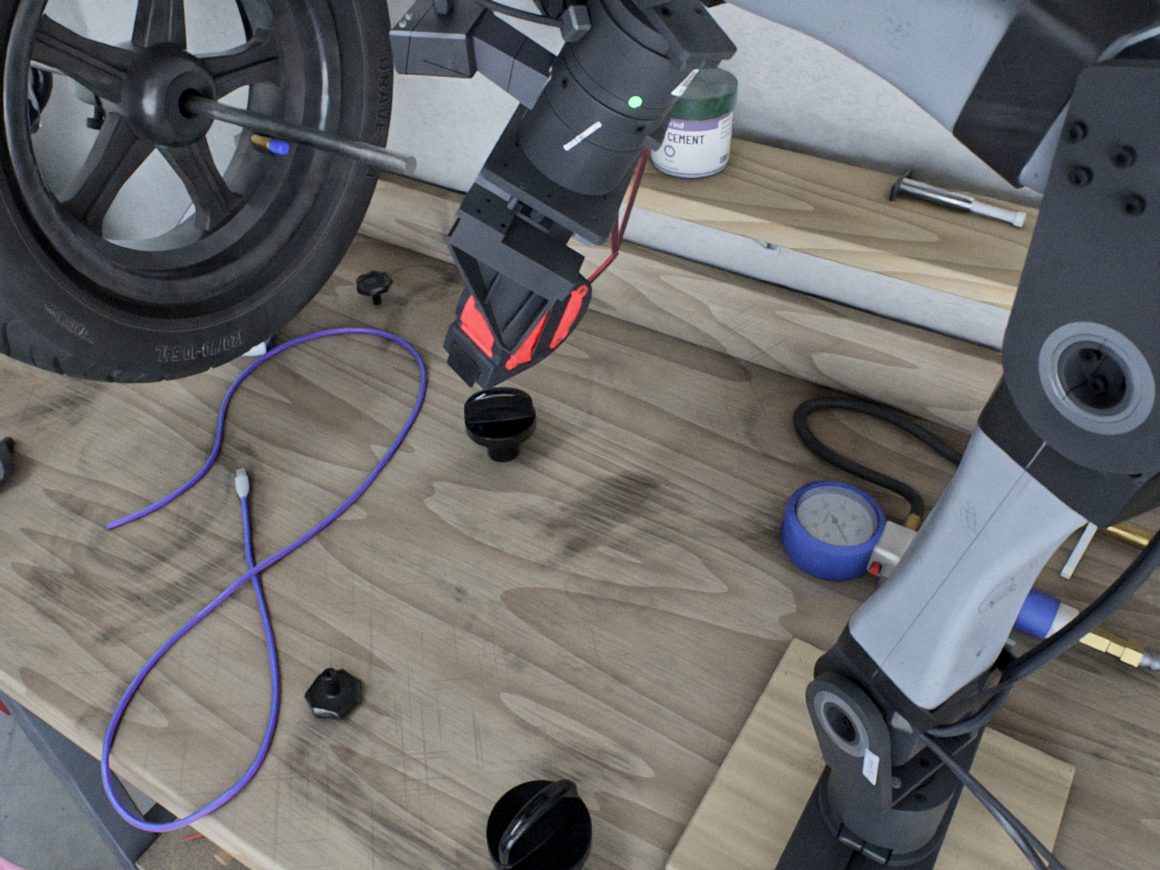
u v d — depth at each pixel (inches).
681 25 17.64
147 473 33.05
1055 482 13.44
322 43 29.95
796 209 28.05
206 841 50.89
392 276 41.72
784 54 30.14
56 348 24.99
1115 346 11.38
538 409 35.03
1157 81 9.81
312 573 29.63
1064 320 11.81
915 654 17.57
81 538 30.91
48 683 26.91
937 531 15.85
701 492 31.77
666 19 17.51
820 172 29.66
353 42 30.63
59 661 27.44
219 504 31.89
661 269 36.34
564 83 18.95
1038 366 12.38
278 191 31.47
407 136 40.64
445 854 23.11
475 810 23.91
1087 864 22.54
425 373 36.48
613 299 38.49
